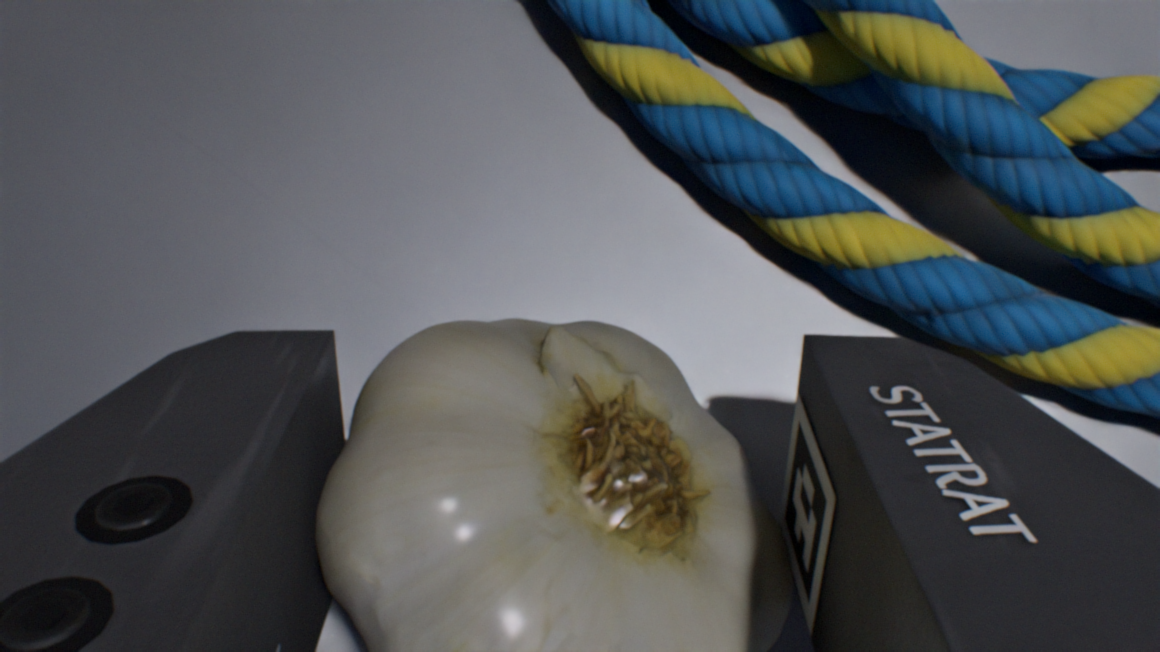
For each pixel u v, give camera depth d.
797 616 0.120
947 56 0.115
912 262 0.120
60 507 0.074
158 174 0.134
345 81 0.138
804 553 0.099
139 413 0.087
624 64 0.127
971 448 0.082
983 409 0.088
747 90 0.138
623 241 0.132
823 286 0.131
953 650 0.061
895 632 0.072
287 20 0.140
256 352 0.097
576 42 0.140
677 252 0.132
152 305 0.129
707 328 0.129
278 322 0.129
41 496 0.076
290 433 0.086
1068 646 0.062
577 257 0.132
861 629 0.080
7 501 0.075
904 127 0.137
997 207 0.124
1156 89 0.127
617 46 0.128
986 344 0.121
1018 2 0.142
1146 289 0.122
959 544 0.071
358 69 0.138
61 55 0.138
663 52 0.127
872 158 0.136
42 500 0.075
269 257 0.131
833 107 0.138
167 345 0.128
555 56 0.139
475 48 0.139
